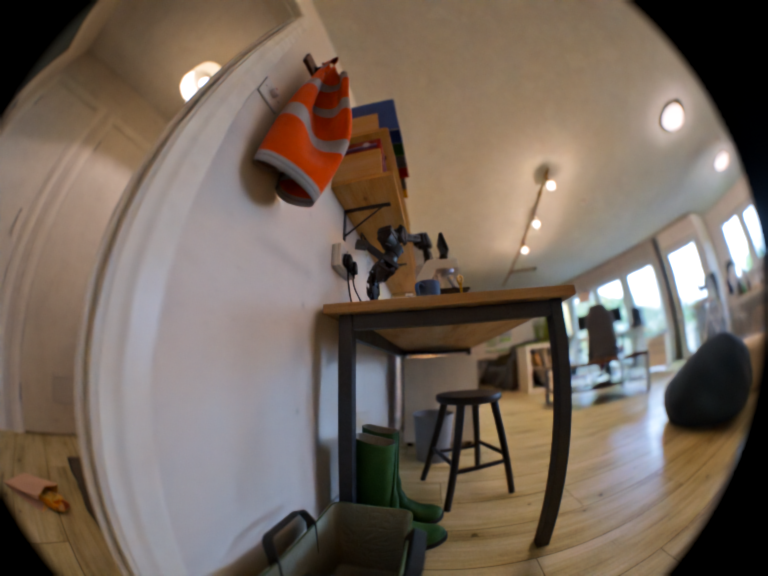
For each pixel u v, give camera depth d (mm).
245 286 379
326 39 790
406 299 577
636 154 953
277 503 359
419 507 612
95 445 104
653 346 1693
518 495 609
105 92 478
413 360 1601
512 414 1954
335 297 789
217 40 653
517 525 435
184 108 235
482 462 1016
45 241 438
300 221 581
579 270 3877
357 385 945
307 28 529
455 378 1485
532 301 503
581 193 1829
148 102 875
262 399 391
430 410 1391
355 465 549
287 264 516
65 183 480
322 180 415
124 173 903
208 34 584
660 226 1679
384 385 1495
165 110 1021
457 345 1651
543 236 2875
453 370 1503
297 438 479
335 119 484
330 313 630
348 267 791
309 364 579
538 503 508
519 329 5808
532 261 3724
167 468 181
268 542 239
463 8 524
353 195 853
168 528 133
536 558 260
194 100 249
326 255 738
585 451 736
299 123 381
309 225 631
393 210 944
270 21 633
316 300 649
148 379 181
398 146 1000
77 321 680
